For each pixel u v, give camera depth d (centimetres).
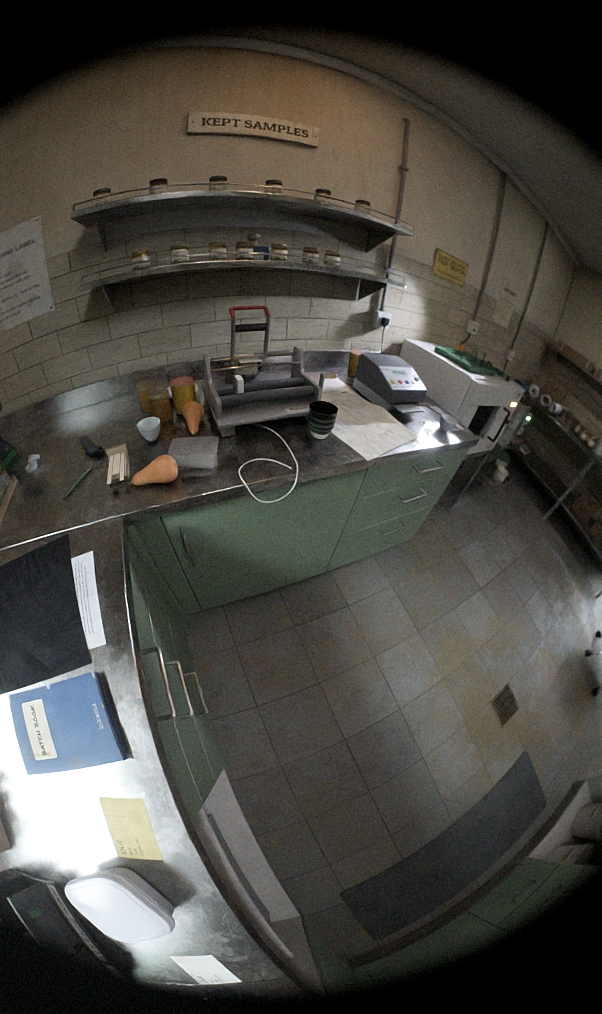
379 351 121.3
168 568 83.4
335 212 52.0
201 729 66.9
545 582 139.7
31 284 48.2
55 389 81.6
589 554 155.3
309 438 79.3
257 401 77.4
